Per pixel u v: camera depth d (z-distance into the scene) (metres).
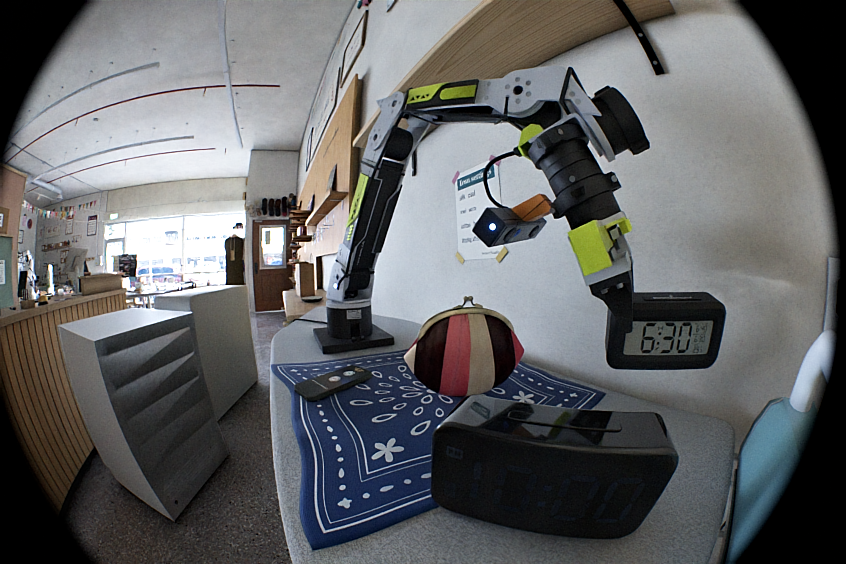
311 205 2.411
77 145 1.547
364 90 1.253
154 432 0.572
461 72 0.422
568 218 0.222
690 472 0.086
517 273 0.483
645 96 0.214
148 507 0.425
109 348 0.452
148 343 0.659
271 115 3.715
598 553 0.067
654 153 0.230
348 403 0.288
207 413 0.953
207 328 1.402
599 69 0.263
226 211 6.327
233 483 0.846
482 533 0.110
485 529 0.113
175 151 3.758
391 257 0.989
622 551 0.059
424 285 0.789
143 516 0.356
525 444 0.104
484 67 0.398
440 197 0.693
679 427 0.144
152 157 3.689
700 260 0.193
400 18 0.839
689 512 0.052
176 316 0.853
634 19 0.155
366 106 1.217
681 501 0.067
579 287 0.368
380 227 0.470
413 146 0.413
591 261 0.151
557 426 0.109
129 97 1.626
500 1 0.223
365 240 0.469
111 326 0.557
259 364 2.455
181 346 0.861
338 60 2.020
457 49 0.352
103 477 0.364
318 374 0.367
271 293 5.441
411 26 0.760
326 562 0.086
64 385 0.383
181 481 0.610
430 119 0.380
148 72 1.448
